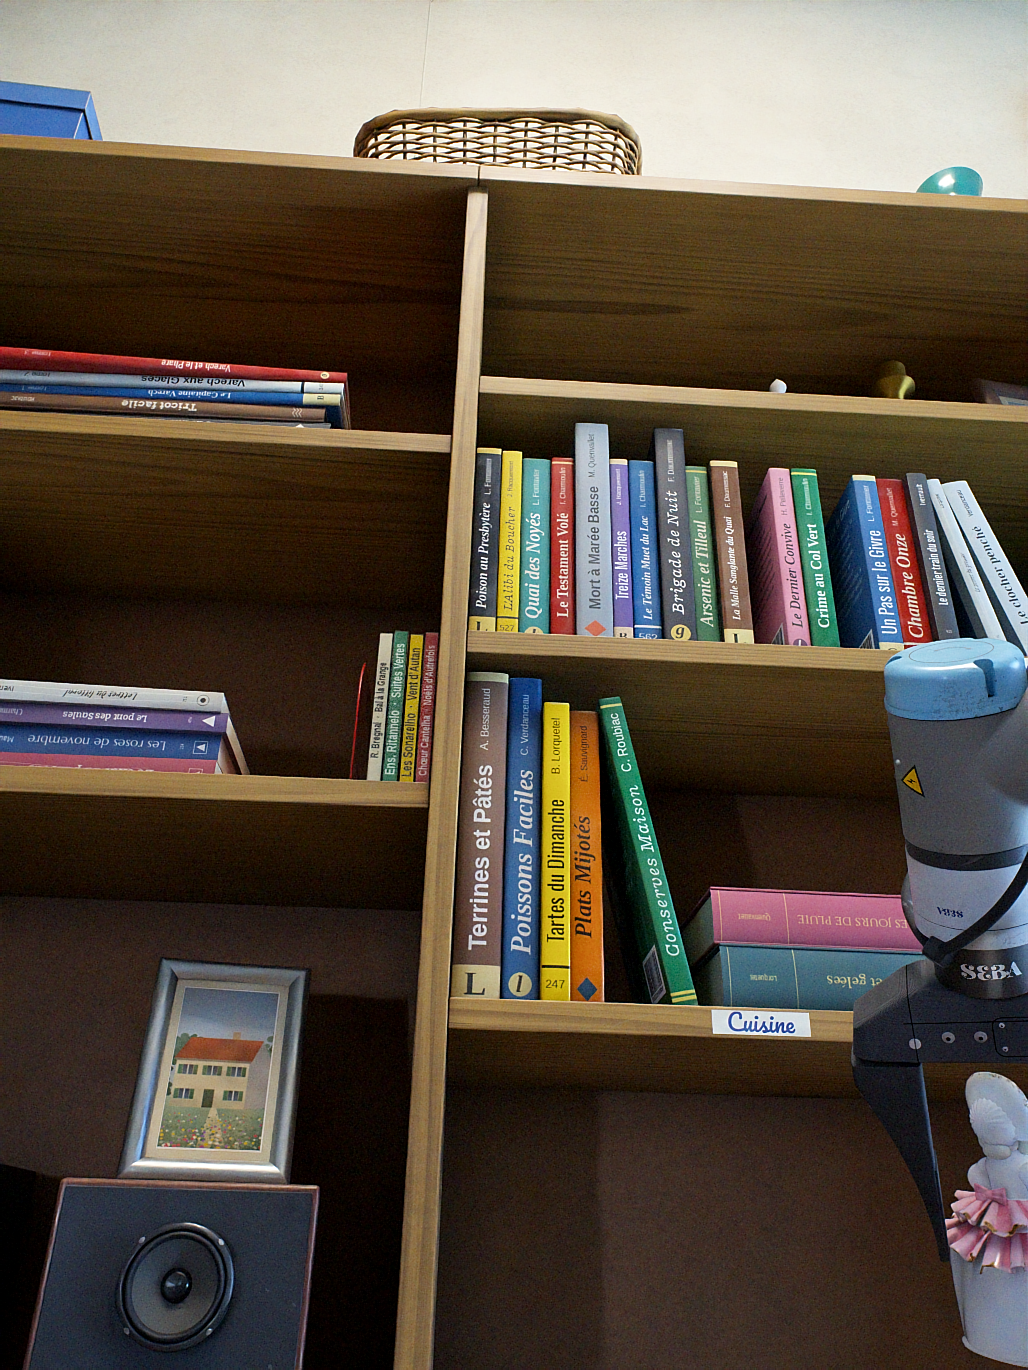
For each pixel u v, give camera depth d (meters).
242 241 1.051
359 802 0.709
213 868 0.830
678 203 1.002
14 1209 0.738
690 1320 0.789
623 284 1.086
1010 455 0.936
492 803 0.733
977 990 0.523
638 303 1.107
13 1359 0.756
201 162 0.976
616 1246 0.809
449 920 0.670
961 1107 0.870
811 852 0.965
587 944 0.697
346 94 1.464
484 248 0.954
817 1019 0.659
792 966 0.684
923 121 1.505
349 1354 0.768
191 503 0.915
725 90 1.514
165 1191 0.590
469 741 0.754
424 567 0.992
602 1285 0.797
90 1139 0.824
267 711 1.001
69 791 0.702
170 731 0.768
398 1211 0.812
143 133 1.403
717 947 0.693
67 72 1.452
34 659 1.013
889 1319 0.797
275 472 0.877
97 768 0.748
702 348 1.159
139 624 1.037
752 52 1.559
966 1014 0.535
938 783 0.497
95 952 0.889
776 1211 0.826
